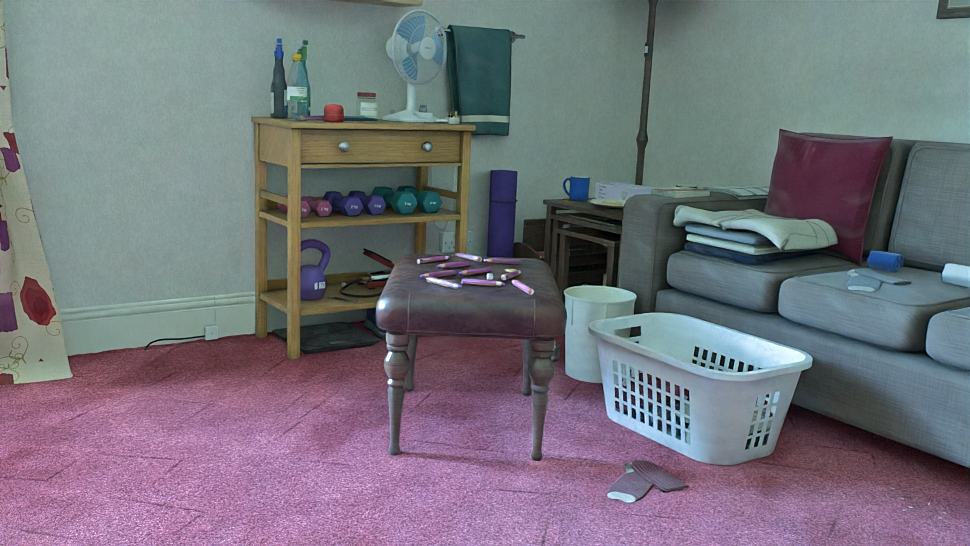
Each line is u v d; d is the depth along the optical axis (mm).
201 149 3206
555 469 2334
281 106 3168
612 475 2314
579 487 2236
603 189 3820
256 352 3209
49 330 2870
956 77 3130
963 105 3117
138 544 1885
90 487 2131
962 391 2267
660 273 3104
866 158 2950
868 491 2296
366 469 2285
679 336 2858
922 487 2336
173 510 2034
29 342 2855
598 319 2980
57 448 2340
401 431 2542
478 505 2117
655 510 2133
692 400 2390
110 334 3131
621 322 2793
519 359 3260
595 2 4054
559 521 2057
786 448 2548
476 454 2406
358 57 3472
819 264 2910
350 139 3134
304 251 3494
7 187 2778
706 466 2398
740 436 2384
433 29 3628
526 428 2605
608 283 3453
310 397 2781
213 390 2808
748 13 3810
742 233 2863
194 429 2496
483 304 2269
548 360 2324
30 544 1872
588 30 4061
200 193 3232
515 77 3889
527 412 2733
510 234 3828
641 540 1988
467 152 3387
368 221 3210
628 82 4248
